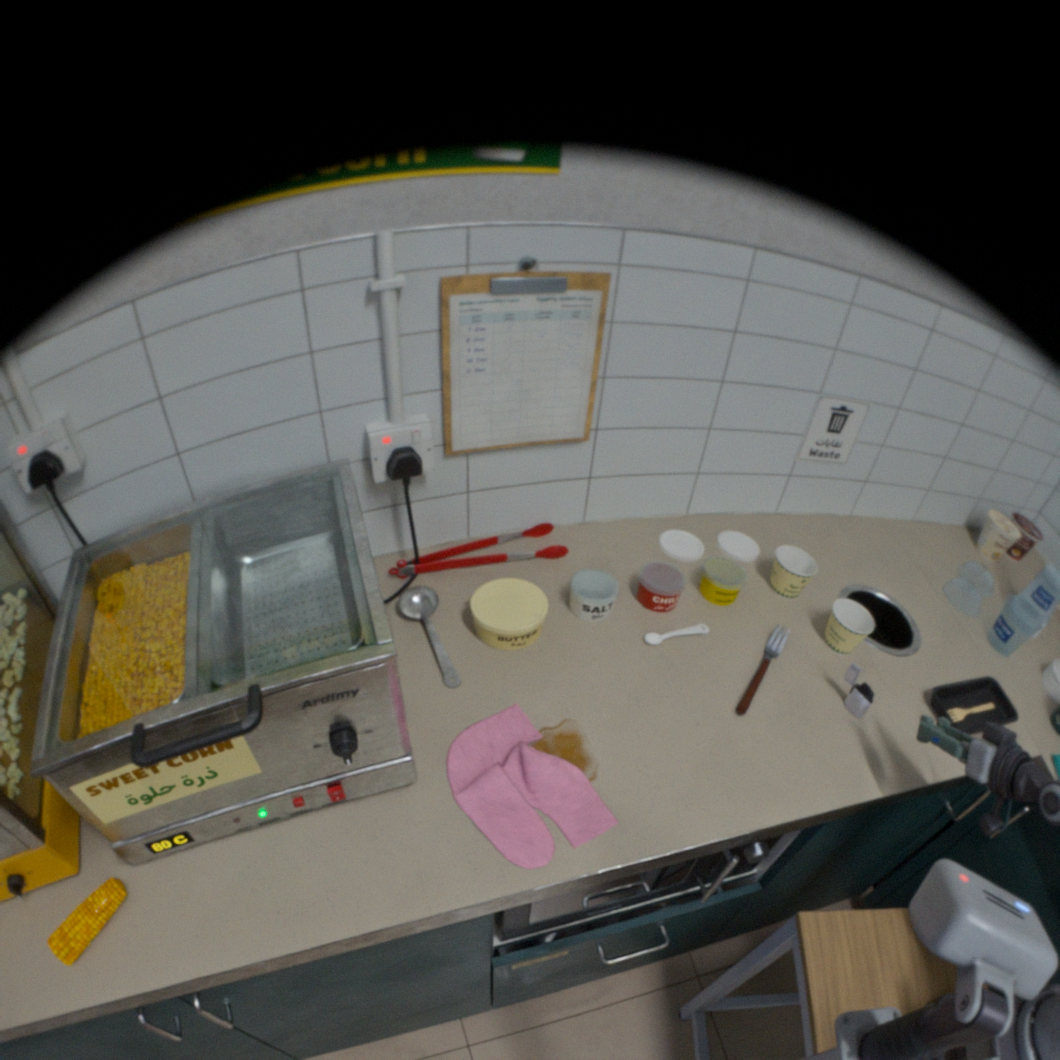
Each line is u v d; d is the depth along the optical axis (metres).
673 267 0.566
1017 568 1.135
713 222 0.493
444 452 0.818
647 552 1.004
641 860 0.801
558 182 0.426
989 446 0.911
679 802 0.832
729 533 1.032
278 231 0.412
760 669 0.902
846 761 0.872
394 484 0.848
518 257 0.530
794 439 0.903
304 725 0.634
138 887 0.759
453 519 0.948
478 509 0.942
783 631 0.929
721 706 0.891
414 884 0.777
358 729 0.670
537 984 1.414
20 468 0.521
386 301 0.540
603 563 0.986
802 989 0.957
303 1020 1.148
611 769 0.844
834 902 1.645
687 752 0.859
